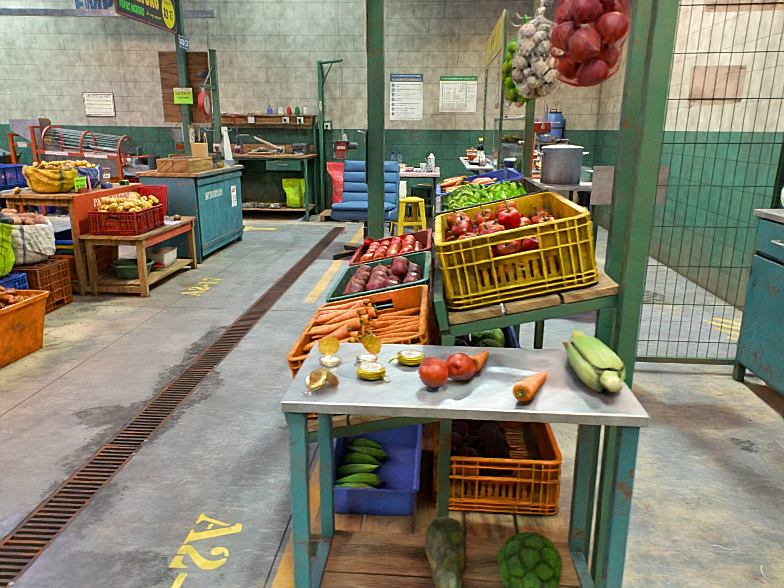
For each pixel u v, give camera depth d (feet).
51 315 13.566
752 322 9.687
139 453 7.901
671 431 8.568
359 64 27.433
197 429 8.521
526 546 4.235
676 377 10.417
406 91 27.563
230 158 22.481
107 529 6.434
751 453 8.024
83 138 27.597
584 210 4.736
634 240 4.308
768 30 13.483
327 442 4.683
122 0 17.619
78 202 14.539
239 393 9.665
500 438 6.628
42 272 13.497
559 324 13.161
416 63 27.243
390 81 27.504
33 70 28.592
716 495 7.101
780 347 8.910
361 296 6.610
